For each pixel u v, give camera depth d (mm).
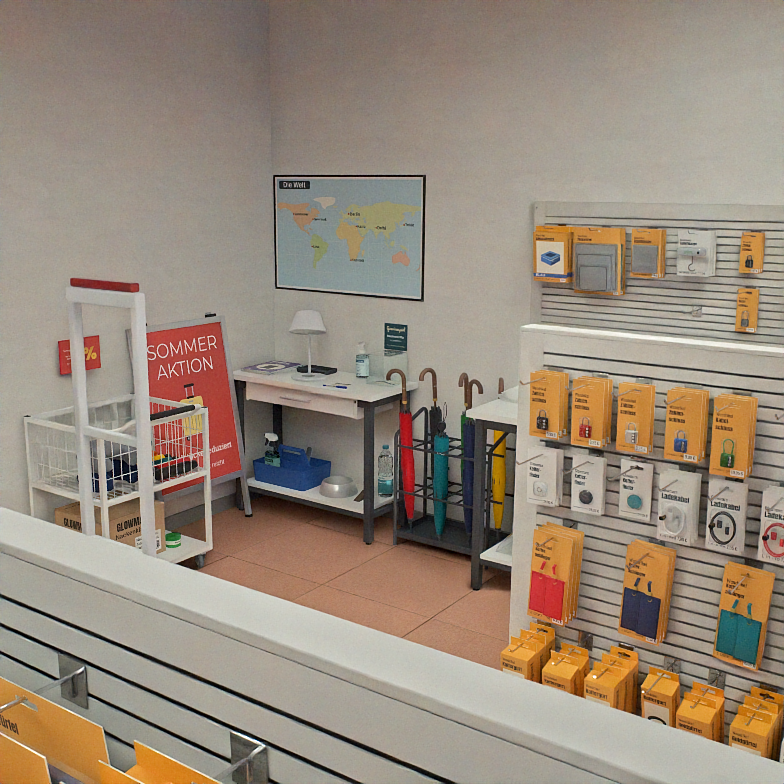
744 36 3872
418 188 4878
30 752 778
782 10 3776
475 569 4371
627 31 4139
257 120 5279
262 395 5202
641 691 2323
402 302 5060
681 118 4071
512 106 4508
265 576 4537
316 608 4197
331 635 760
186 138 4878
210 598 827
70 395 4500
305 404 5034
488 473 4538
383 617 4115
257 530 5141
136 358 2929
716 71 3957
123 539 4287
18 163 4124
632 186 4243
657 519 2335
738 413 2107
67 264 4393
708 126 4013
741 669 2277
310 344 5158
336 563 4700
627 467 2347
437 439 4728
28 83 4114
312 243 5337
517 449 2528
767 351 2119
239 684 783
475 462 4272
